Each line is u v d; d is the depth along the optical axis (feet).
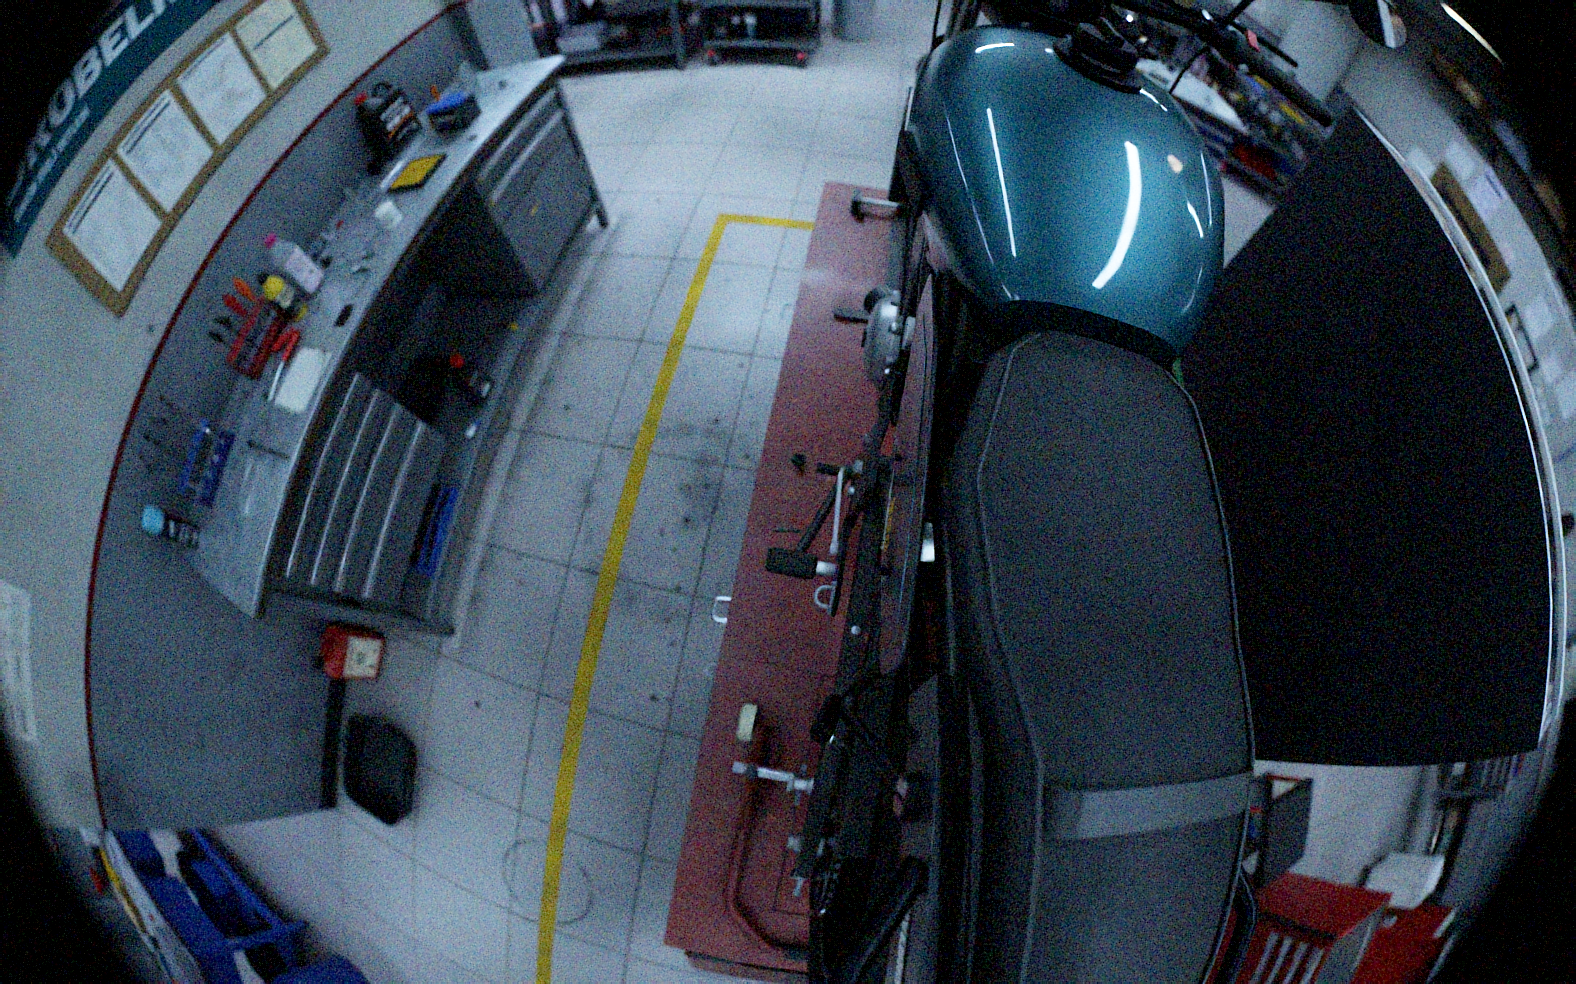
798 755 3.211
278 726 3.414
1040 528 0.929
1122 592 0.845
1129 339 1.154
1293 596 1.584
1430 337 0.781
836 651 3.459
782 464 3.934
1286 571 1.673
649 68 9.029
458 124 3.814
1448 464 0.712
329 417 3.001
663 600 5.191
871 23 9.041
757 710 3.175
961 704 0.956
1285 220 1.697
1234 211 7.767
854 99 8.293
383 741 4.491
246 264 2.662
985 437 1.025
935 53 1.203
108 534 1.418
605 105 8.464
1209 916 0.421
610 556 5.348
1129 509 0.955
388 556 3.881
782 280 6.579
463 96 3.587
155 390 1.906
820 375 4.195
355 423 3.287
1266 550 1.857
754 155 7.587
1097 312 1.106
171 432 2.165
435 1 3.358
